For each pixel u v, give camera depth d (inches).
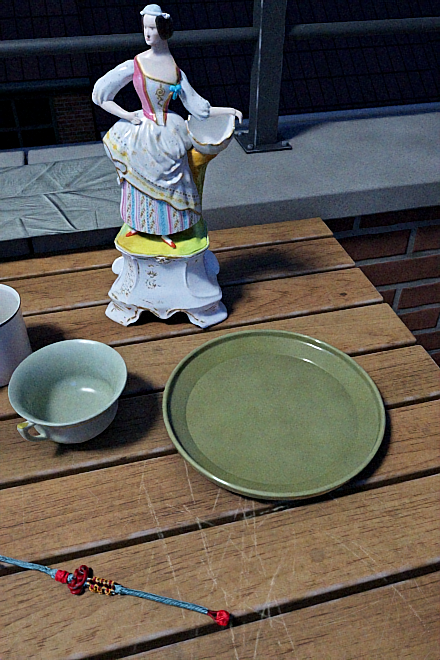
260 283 28.33
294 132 39.70
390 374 23.43
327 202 33.07
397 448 20.51
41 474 19.63
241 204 31.72
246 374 23.04
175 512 18.45
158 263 23.76
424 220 37.08
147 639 15.54
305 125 40.75
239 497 18.90
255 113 36.13
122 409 21.86
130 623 15.79
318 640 15.48
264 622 15.83
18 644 15.35
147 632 15.61
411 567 17.14
